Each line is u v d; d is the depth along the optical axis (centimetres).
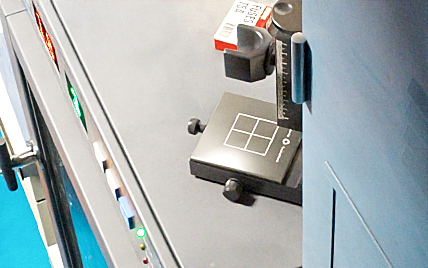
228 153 98.8
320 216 76.8
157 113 105.4
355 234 71.1
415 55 54.0
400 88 57.0
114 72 108.9
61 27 113.6
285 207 98.1
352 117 64.8
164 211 98.5
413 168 58.4
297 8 88.0
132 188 100.7
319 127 70.9
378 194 64.9
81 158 117.5
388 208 64.1
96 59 110.0
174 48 110.4
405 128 57.8
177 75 108.2
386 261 66.9
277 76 91.8
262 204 98.4
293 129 95.6
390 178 62.3
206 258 95.3
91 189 114.9
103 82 108.1
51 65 123.2
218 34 109.0
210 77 107.8
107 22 113.1
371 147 63.5
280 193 97.8
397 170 61.0
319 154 72.7
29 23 130.0
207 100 106.1
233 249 95.7
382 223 65.8
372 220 67.3
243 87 106.8
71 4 114.9
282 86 92.4
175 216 98.1
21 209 270.9
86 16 113.7
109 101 106.6
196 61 109.2
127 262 109.3
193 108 105.6
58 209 156.5
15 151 162.6
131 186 100.9
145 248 101.4
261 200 98.7
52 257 240.3
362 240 70.2
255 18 110.1
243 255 95.3
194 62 109.1
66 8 114.6
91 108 106.8
